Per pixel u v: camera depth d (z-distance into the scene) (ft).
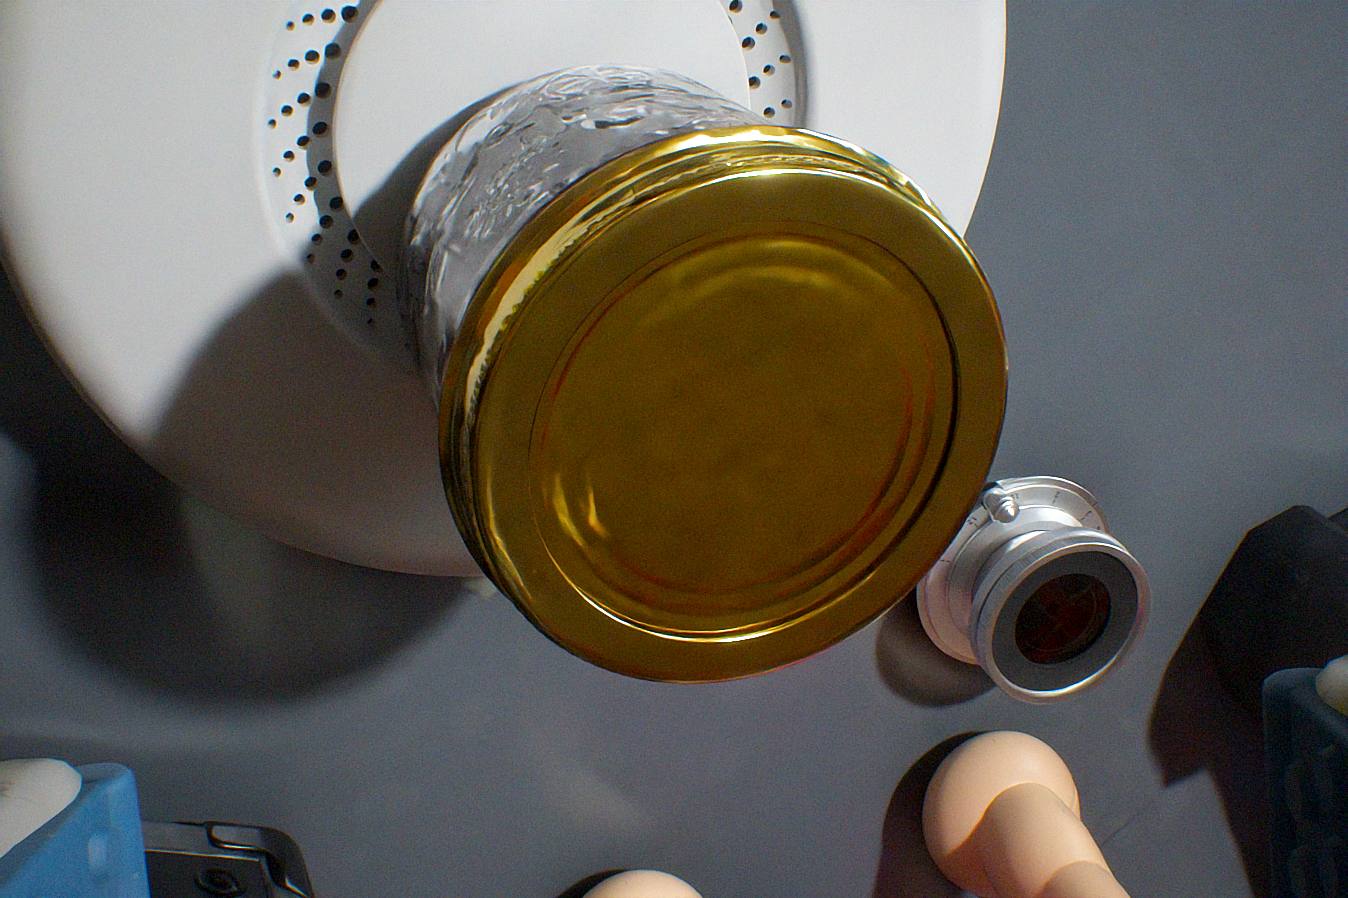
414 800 1.491
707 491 0.960
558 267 0.880
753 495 0.971
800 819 1.631
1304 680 0.314
